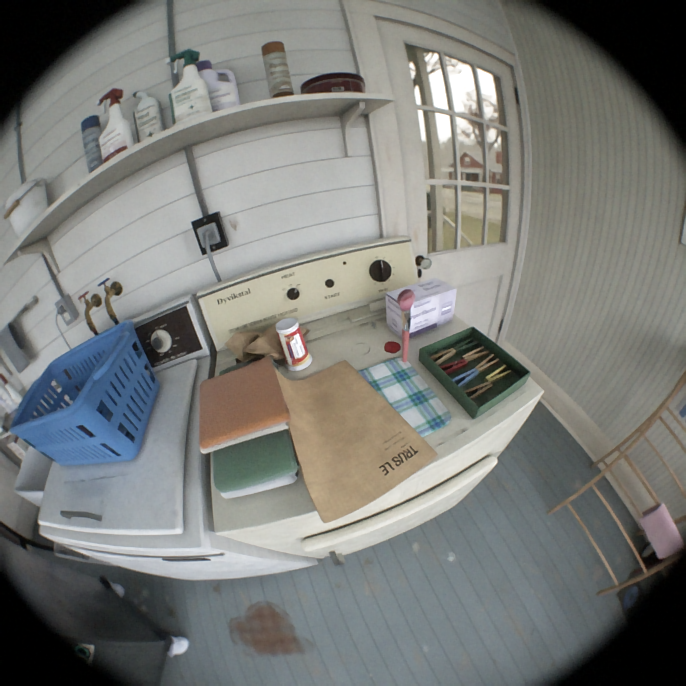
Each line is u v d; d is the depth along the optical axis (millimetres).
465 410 402
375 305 686
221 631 502
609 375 729
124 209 501
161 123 359
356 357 567
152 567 363
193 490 344
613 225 496
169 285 716
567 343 1002
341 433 408
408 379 485
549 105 428
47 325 533
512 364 439
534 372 1306
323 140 600
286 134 556
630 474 513
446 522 895
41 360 575
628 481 515
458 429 377
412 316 553
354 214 792
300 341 533
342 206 762
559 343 1064
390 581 722
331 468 349
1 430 380
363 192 749
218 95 353
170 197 552
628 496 449
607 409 748
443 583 656
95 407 281
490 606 484
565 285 917
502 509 854
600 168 411
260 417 336
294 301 692
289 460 316
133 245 583
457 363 481
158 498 303
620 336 631
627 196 350
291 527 332
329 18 263
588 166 467
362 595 685
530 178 821
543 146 634
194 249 683
